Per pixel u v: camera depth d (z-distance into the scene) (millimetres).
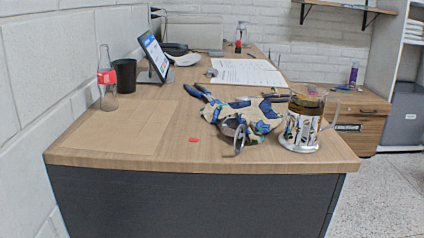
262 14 1868
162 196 531
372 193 1483
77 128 607
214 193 524
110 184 523
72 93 647
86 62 712
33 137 476
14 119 423
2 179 381
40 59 491
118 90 831
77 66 659
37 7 462
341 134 1758
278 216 548
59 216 562
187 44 1461
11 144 414
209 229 566
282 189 519
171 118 671
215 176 508
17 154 424
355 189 1530
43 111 512
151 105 747
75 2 616
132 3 1120
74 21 621
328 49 1947
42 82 503
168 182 516
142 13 1304
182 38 1548
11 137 412
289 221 554
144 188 524
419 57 1918
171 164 499
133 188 525
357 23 1860
